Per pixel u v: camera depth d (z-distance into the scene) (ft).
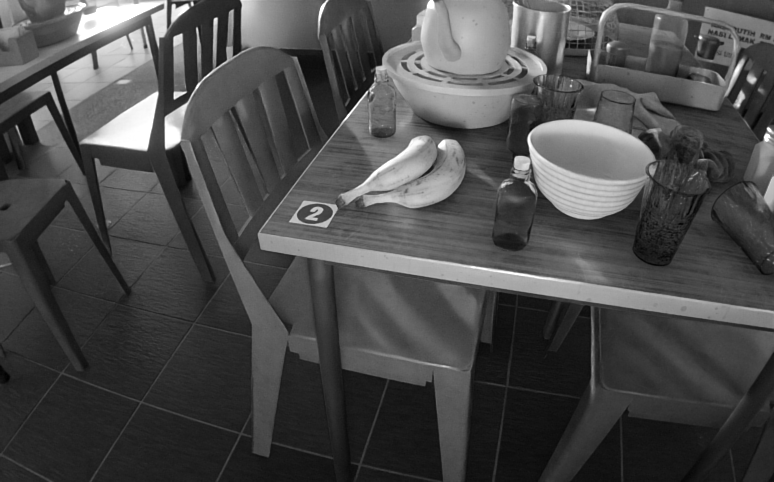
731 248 1.775
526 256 1.748
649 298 1.606
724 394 2.415
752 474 2.601
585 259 1.733
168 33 3.856
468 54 2.310
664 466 3.558
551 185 1.811
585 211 1.807
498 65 2.428
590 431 2.709
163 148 4.484
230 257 2.623
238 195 6.586
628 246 1.788
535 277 1.673
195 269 5.444
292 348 2.892
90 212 6.352
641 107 2.504
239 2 4.698
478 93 2.235
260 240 1.878
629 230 1.864
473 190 2.074
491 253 1.762
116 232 5.989
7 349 4.448
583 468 3.609
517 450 3.766
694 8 7.528
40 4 4.159
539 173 1.851
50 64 4.081
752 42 7.515
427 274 1.780
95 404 4.026
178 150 6.407
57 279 5.297
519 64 2.563
